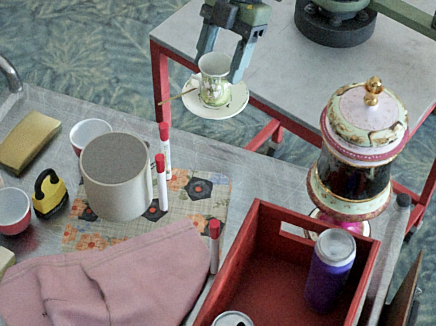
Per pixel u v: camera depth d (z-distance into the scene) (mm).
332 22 1434
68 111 1343
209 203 1222
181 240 1175
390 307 1190
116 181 1120
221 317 919
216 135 2517
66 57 2739
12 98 1357
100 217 1199
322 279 1009
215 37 1156
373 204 1042
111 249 1161
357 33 1438
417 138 2528
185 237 1178
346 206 1037
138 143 1166
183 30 1484
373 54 1453
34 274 1122
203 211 1212
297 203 1228
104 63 2721
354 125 932
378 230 1198
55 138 1304
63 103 1347
